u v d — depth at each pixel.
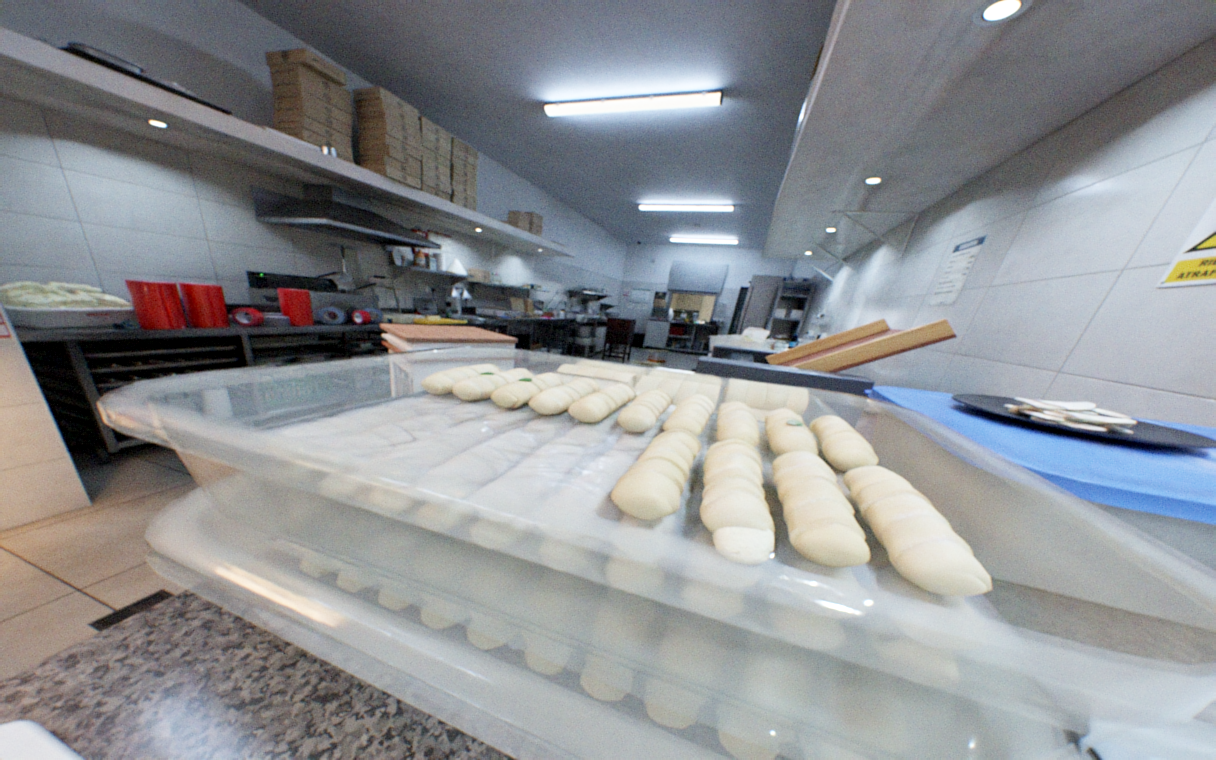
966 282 1.302
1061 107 0.961
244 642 0.182
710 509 0.122
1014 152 1.211
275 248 2.470
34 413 1.275
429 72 2.518
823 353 1.371
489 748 0.148
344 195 2.531
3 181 1.549
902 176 1.478
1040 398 0.863
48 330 1.394
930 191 1.607
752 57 2.091
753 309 5.547
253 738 0.145
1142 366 0.668
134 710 0.150
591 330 6.206
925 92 0.950
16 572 1.118
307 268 2.676
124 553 1.228
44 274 1.696
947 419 0.355
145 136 1.837
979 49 0.793
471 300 4.336
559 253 4.946
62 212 1.697
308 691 0.163
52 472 1.344
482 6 1.897
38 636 0.937
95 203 1.772
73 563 1.169
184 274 2.110
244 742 0.143
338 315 2.355
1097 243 0.830
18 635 0.935
